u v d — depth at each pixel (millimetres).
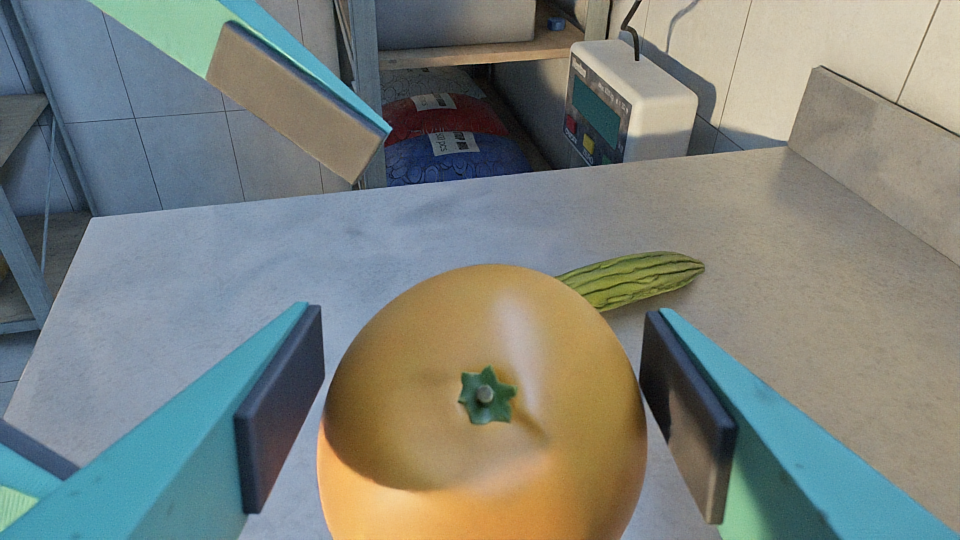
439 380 77
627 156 866
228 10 107
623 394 85
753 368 447
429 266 539
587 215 607
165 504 54
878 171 615
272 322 90
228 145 1973
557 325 83
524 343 79
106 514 50
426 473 73
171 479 55
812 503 52
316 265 538
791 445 61
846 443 395
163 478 55
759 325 483
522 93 1709
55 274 1703
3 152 1462
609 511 81
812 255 558
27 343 1677
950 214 549
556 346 80
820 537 51
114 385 427
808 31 702
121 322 478
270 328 88
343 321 481
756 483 63
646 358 96
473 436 75
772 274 535
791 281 527
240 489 71
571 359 80
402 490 73
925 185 568
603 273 471
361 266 537
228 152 1986
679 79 963
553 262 545
